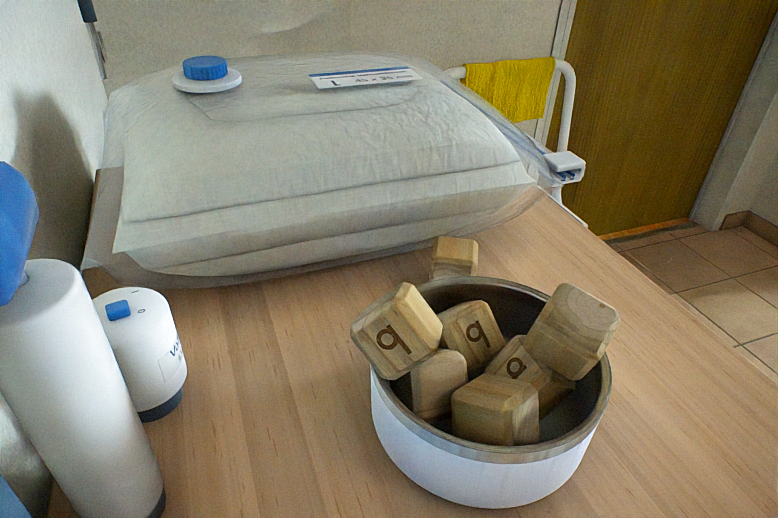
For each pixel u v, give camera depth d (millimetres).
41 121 548
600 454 386
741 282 1775
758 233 2010
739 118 1833
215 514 343
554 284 546
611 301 527
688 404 425
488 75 1065
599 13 1428
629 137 1733
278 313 499
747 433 405
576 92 1552
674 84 1671
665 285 1751
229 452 379
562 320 333
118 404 277
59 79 665
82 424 260
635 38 1517
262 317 494
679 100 1718
